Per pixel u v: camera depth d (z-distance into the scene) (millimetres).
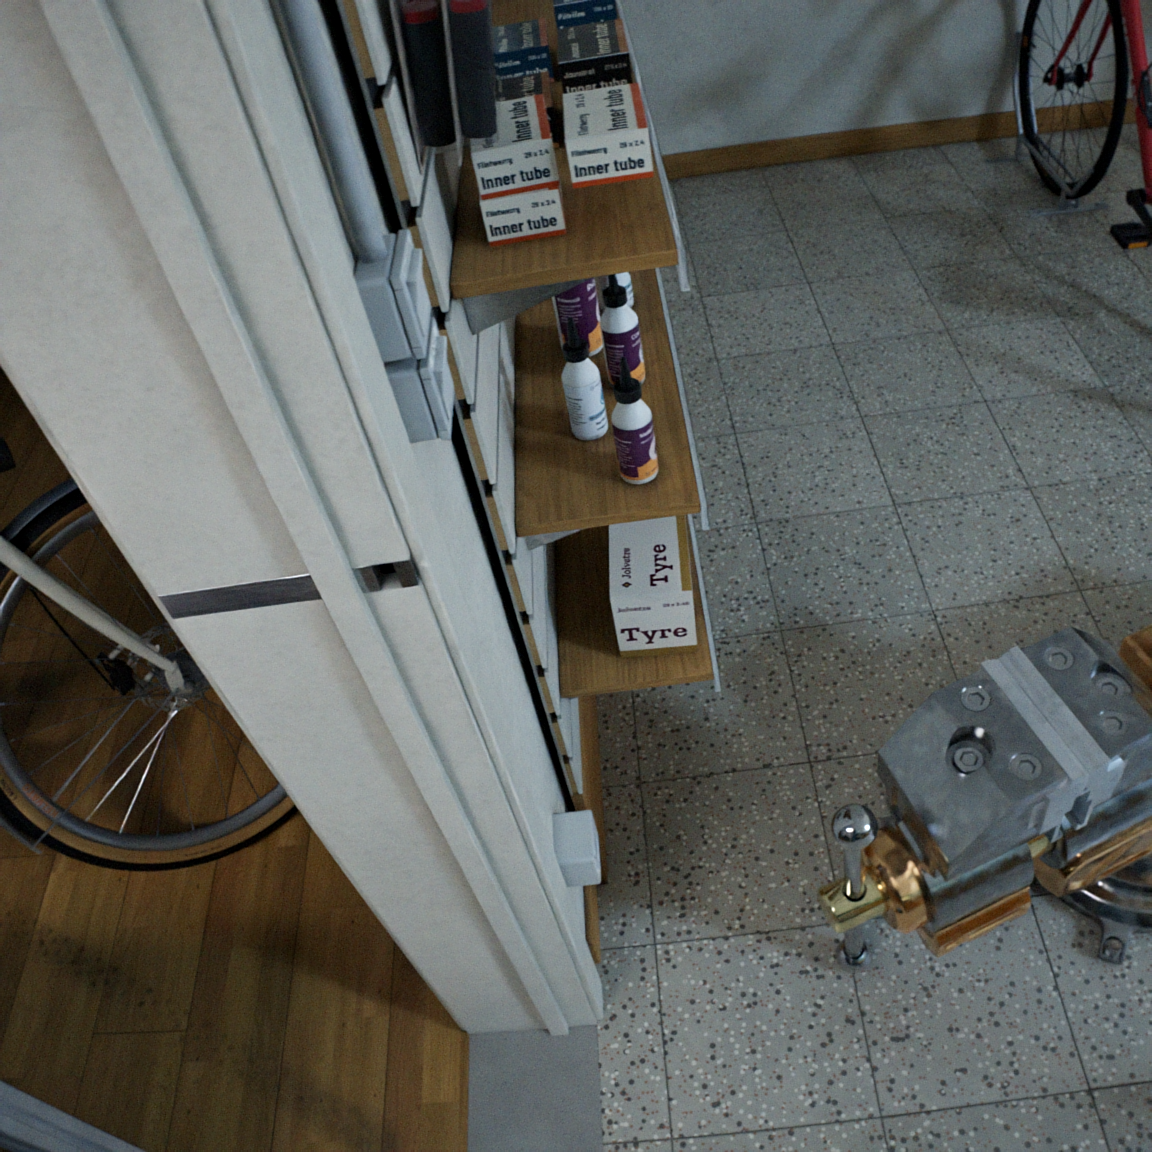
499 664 1068
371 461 664
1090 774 1064
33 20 446
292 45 569
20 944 1740
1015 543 1992
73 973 1686
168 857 1694
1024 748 1096
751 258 2849
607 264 851
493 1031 1510
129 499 679
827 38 2910
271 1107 1484
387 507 694
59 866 1842
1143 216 2236
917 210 2900
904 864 1260
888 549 2038
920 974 1465
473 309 935
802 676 1867
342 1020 1564
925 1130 1318
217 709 2042
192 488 674
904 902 1248
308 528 690
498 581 1135
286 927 1690
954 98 3048
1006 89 3023
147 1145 1468
